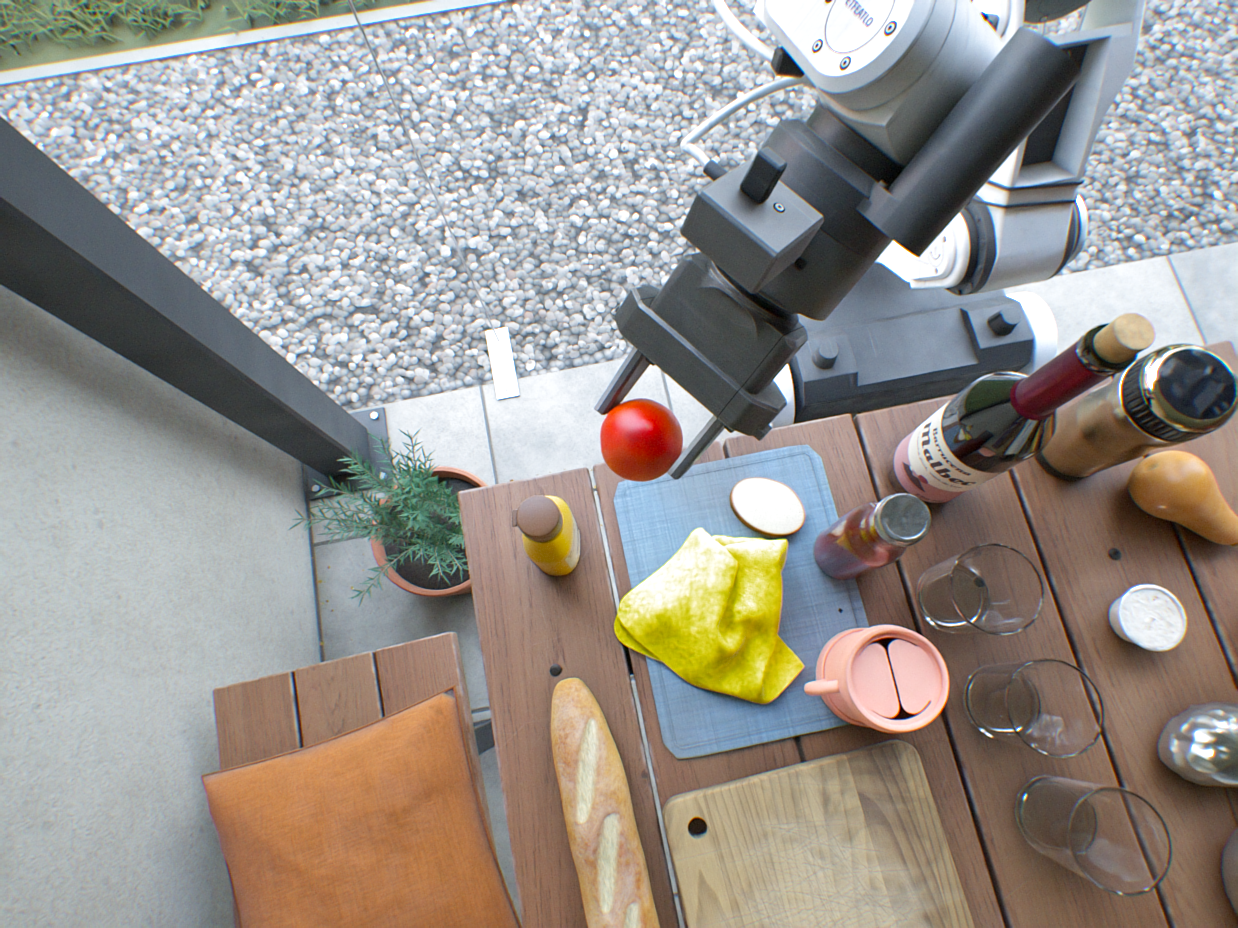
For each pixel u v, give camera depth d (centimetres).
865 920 60.4
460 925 81.2
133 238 81.2
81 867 74.8
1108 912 62.3
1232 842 61.5
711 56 176.3
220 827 85.3
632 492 71.7
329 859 81.6
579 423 152.9
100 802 79.0
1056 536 70.5
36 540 77.5
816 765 63.5
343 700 95.9
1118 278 160.7
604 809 60.1
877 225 33.9
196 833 93.9
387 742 86.8
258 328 158.7
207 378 99.3
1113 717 66.3
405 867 82.1
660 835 64.2
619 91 174.2
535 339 157.6
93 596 84.2
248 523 123.6
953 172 31.8
